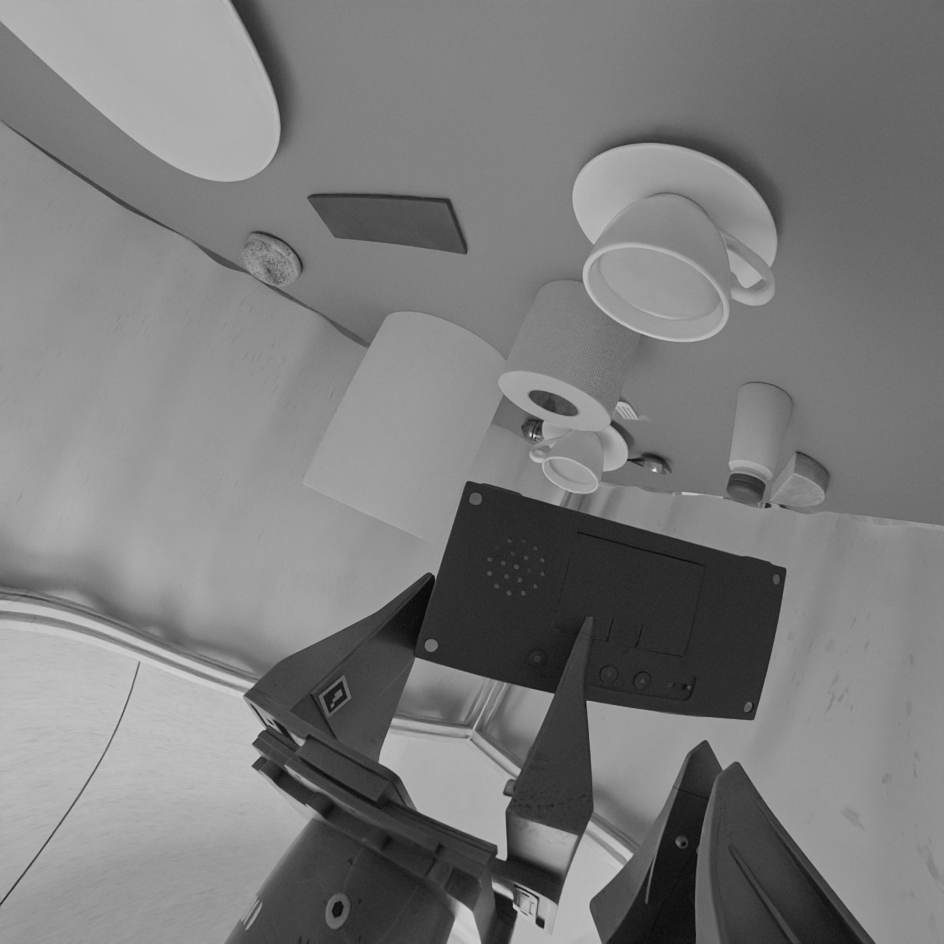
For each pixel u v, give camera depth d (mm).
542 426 731
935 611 431
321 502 768
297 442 752
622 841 538
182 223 532
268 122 275
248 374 686
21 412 490
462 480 620
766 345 341
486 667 160
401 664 172
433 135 275
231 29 216
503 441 933
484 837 1957
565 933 2452
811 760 456
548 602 168
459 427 581
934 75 146
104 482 570
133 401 591
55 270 498
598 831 568
